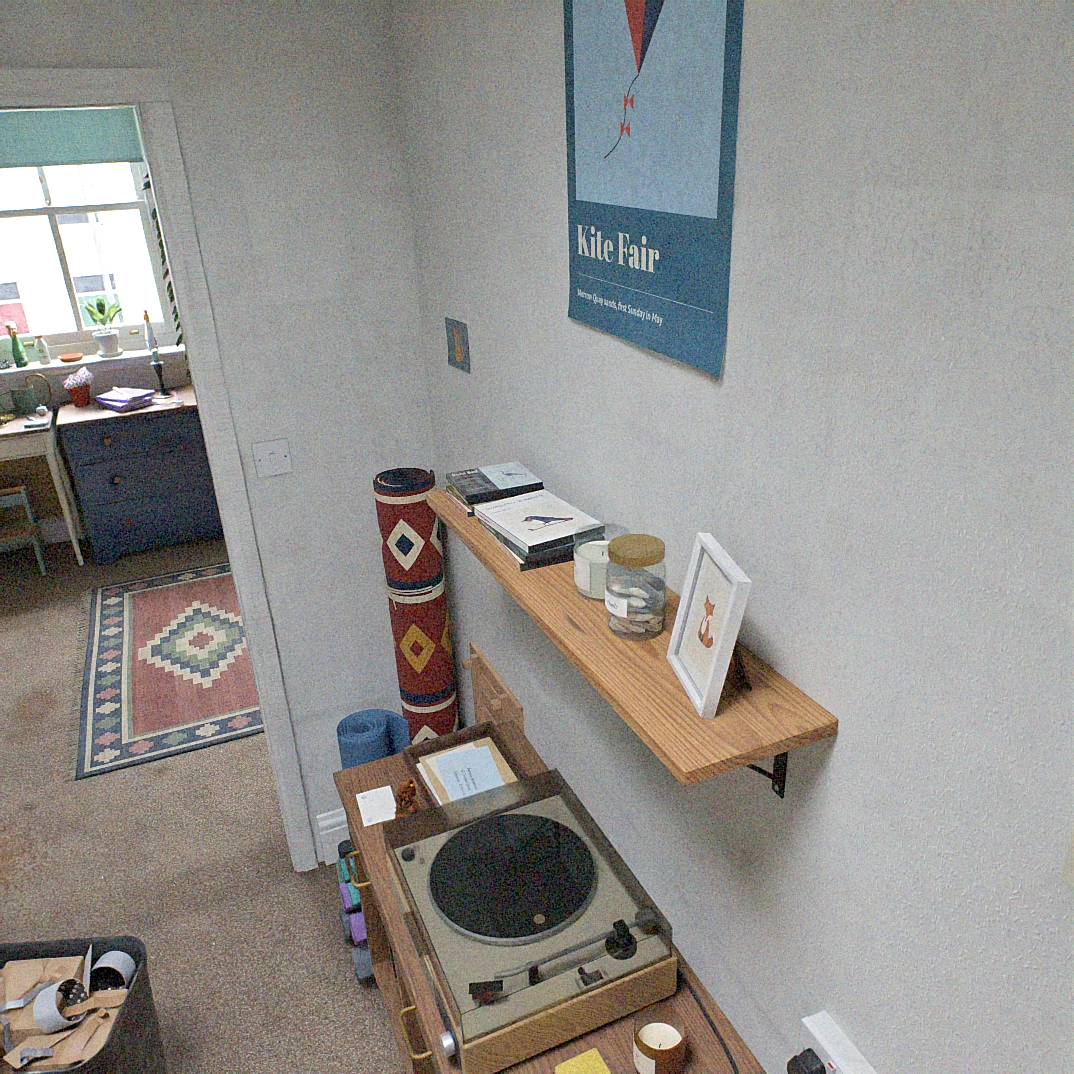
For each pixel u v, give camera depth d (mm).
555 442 1574
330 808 2606
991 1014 874
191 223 1896
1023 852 795
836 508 929
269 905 2520
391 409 2239
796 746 982
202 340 1988
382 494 2153
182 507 4704
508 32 1410
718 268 1027
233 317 2012
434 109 1792
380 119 1985
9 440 4268
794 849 1136
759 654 1118
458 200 1772
